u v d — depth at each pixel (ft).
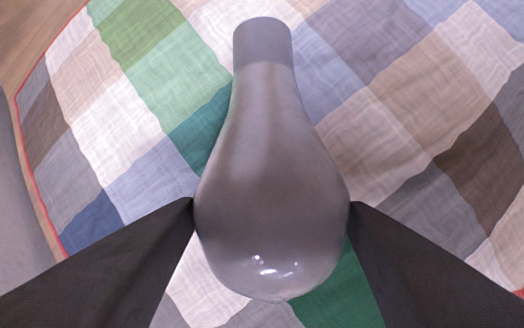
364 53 0.485
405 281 0.223
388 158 0.460
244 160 0.319
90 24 0.600
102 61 0.576
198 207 0.335
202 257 0.493
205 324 0.479
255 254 0.297
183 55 0.544
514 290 0.391
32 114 0.606
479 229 0.421
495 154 0.428
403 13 0.482
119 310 0.193
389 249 0.266
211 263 0.331
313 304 0.453
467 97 0.447
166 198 0.517
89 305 0.179
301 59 0.503
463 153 0.439
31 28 0.667
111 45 0.578
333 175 0.334
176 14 0.555
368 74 0.480
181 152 0.522
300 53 0.504
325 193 0.313
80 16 0.613
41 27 0.658
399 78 0.471
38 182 0.576
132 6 0.582
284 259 0.296
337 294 0.449
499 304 0.166
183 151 0.521
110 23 0.587
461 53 0.456
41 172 0.577
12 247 0.502
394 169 0.456
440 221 0.435
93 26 0.597
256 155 0.320
